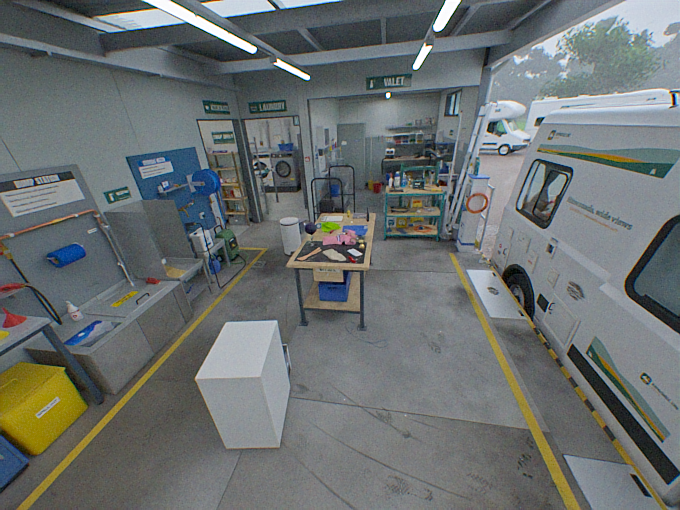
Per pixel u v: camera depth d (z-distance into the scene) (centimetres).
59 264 229.5
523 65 4776.5
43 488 172.7
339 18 227.8
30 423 184.5
